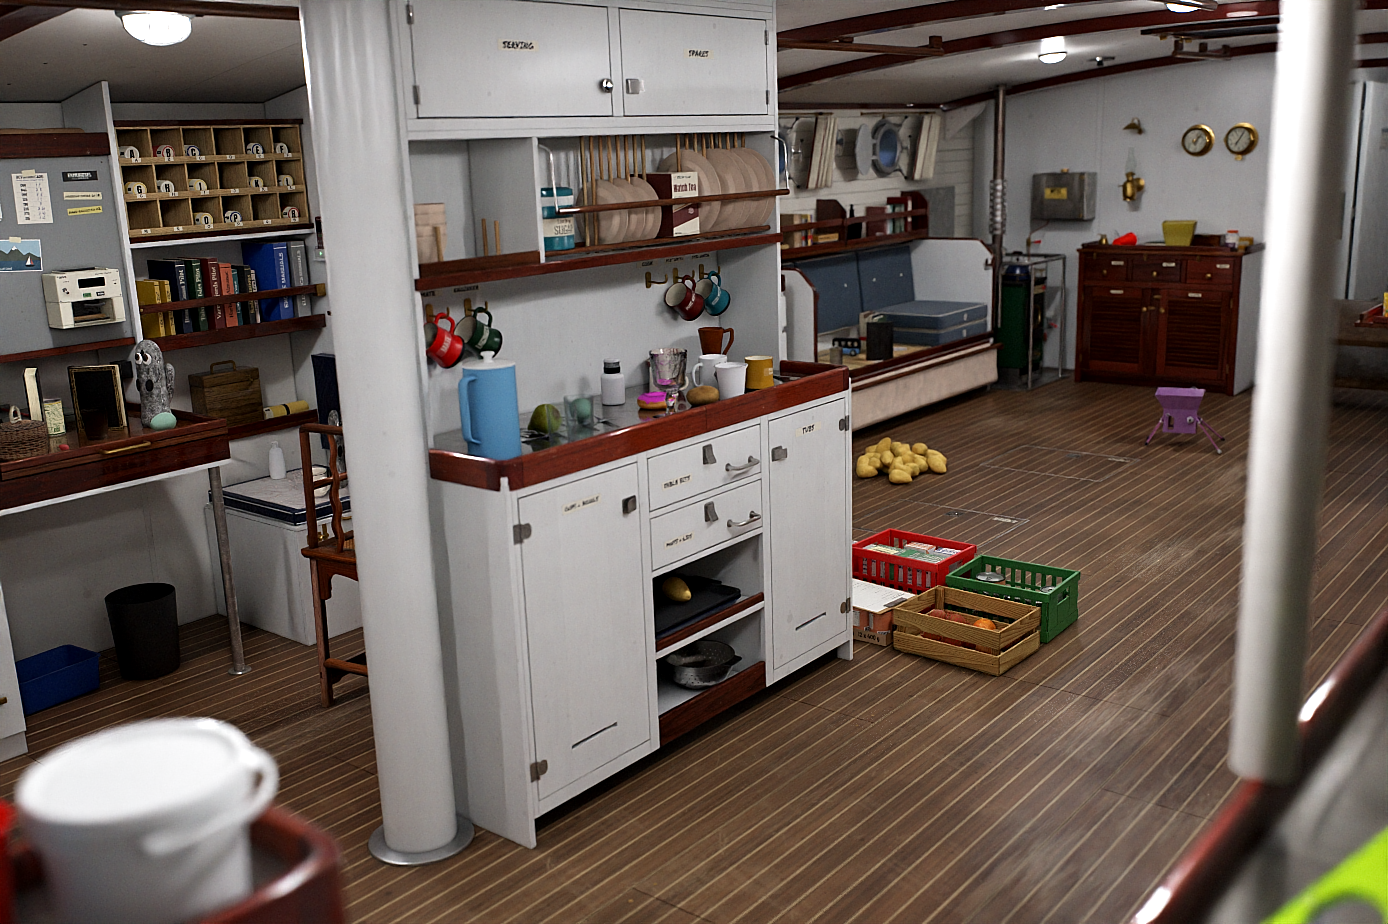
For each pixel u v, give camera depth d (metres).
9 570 4.113
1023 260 8.977
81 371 3.930
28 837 1.077
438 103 2.871
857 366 7.213
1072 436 6.953
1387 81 9.542
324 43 2.592
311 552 3.735
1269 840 1.232
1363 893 1.009
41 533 4.177
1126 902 2.750
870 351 7.372
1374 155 9.209
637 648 3.254
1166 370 8.055
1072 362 8.907
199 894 1.103
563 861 2.987
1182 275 7.873
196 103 4.567
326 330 4.821
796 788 3.285
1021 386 8.307
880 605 4.213
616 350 3.767
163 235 4.293
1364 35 6.991
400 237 2.742
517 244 3.207
